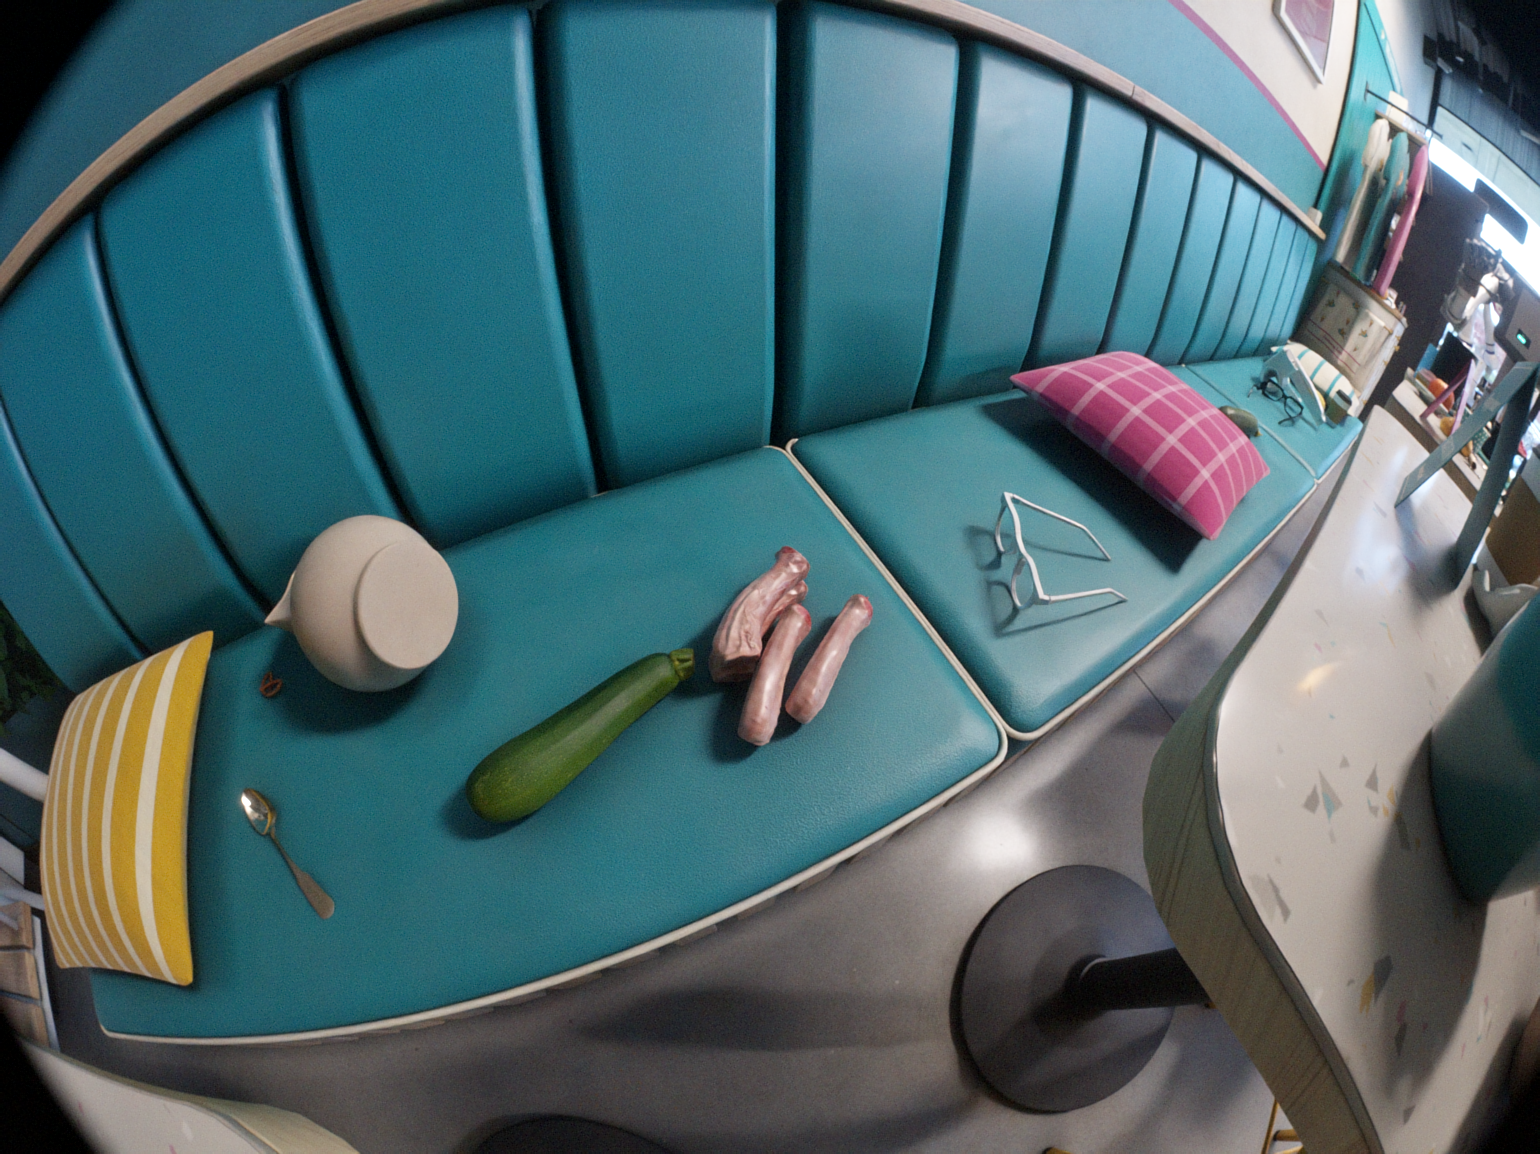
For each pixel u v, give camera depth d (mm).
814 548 524
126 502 238
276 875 270
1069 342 750
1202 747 90
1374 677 96
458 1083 462
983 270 586
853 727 410
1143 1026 536
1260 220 774
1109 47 453
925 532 549
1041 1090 496
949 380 696
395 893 290
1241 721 88
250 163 174
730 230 431
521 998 457
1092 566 539
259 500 343
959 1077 537
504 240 343
